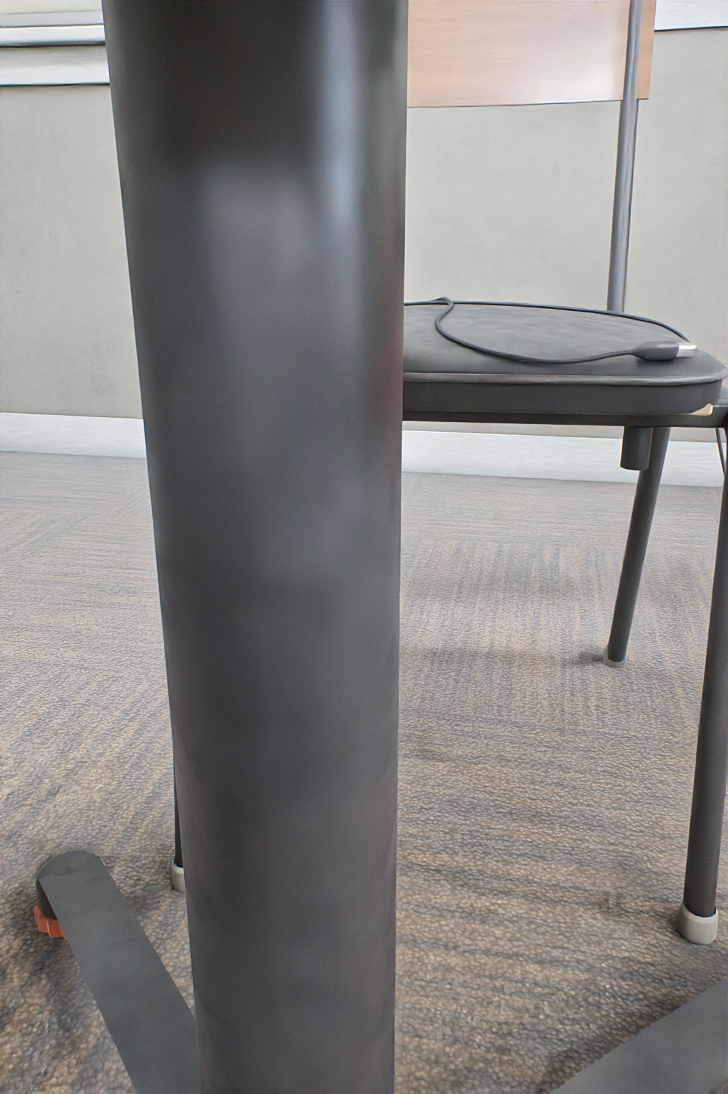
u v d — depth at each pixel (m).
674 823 0.850
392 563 0.255
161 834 0.835
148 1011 0.566
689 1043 0.550
